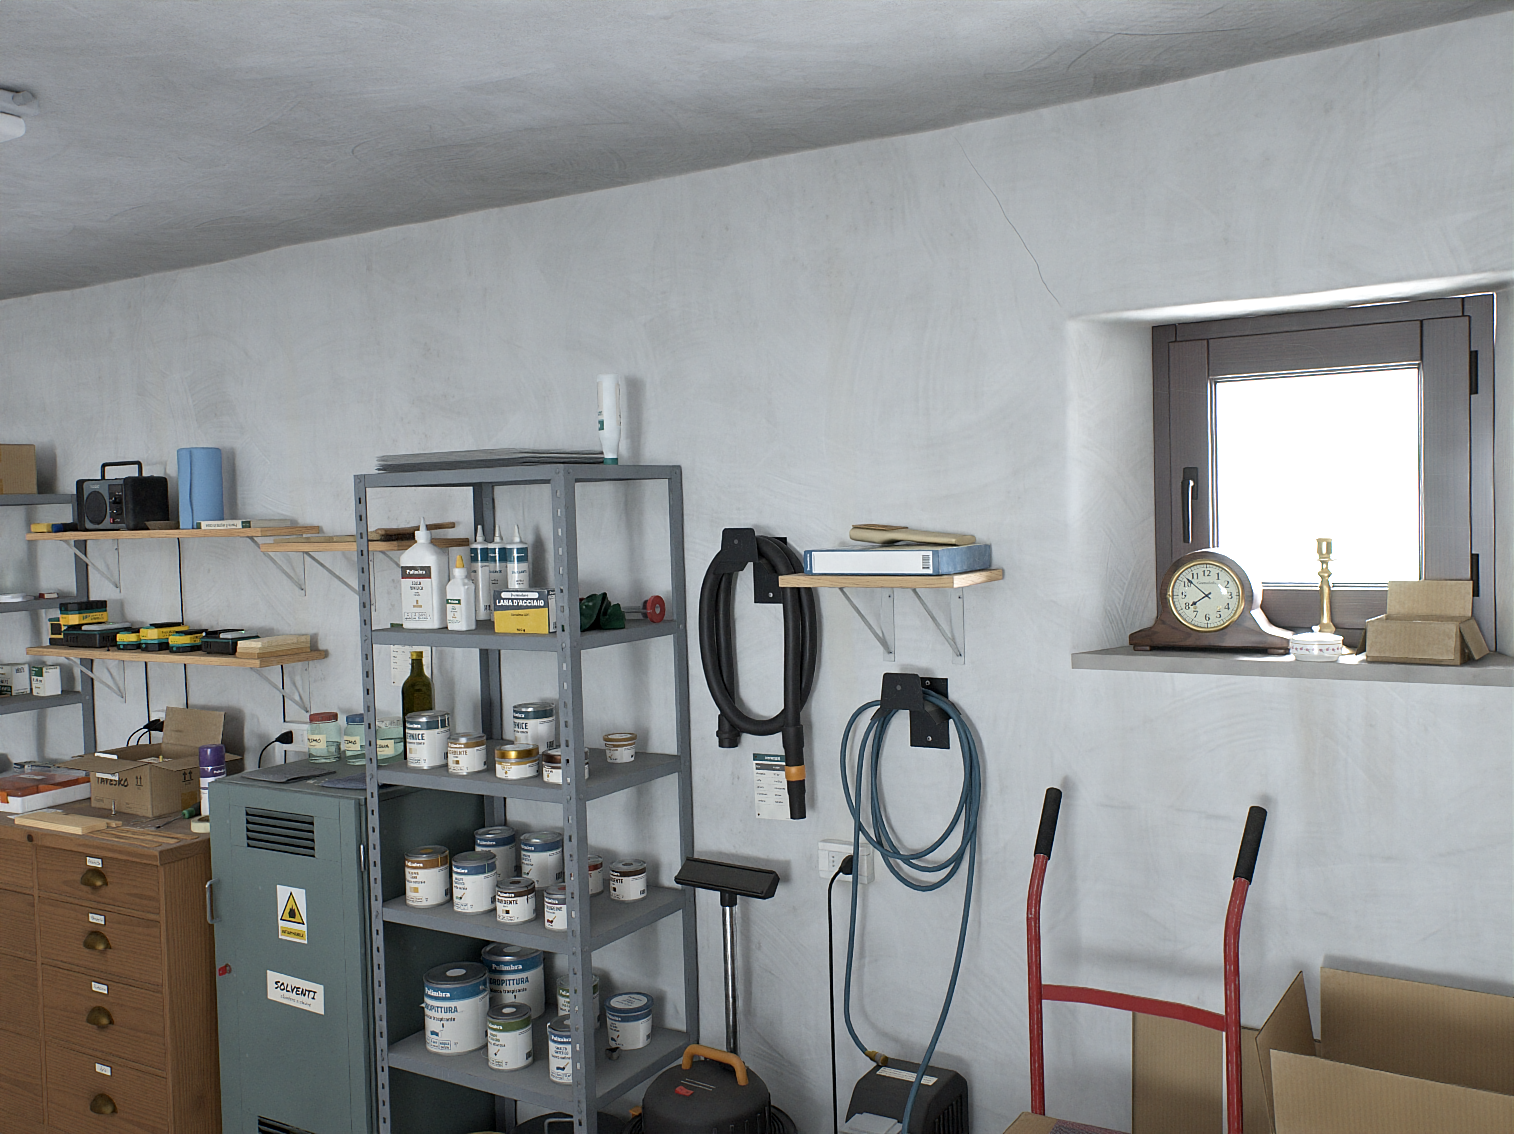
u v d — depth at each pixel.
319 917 3.221
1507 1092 2.211
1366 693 2.403
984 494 2.758
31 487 4.294
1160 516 2.825
